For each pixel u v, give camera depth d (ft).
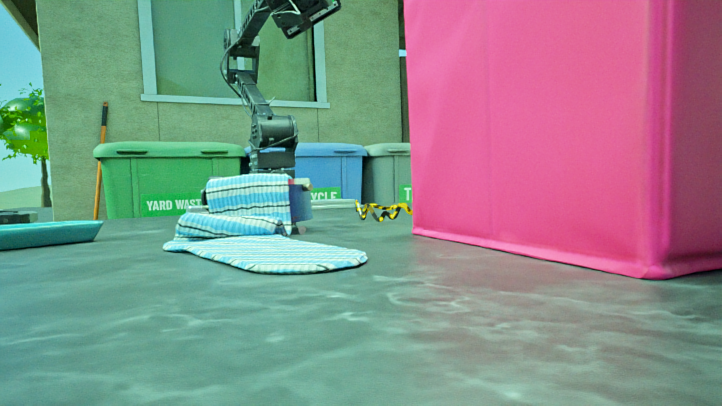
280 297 0.734
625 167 0.792
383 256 1.113
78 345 0.542
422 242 1.351
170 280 0.913
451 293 0.719
